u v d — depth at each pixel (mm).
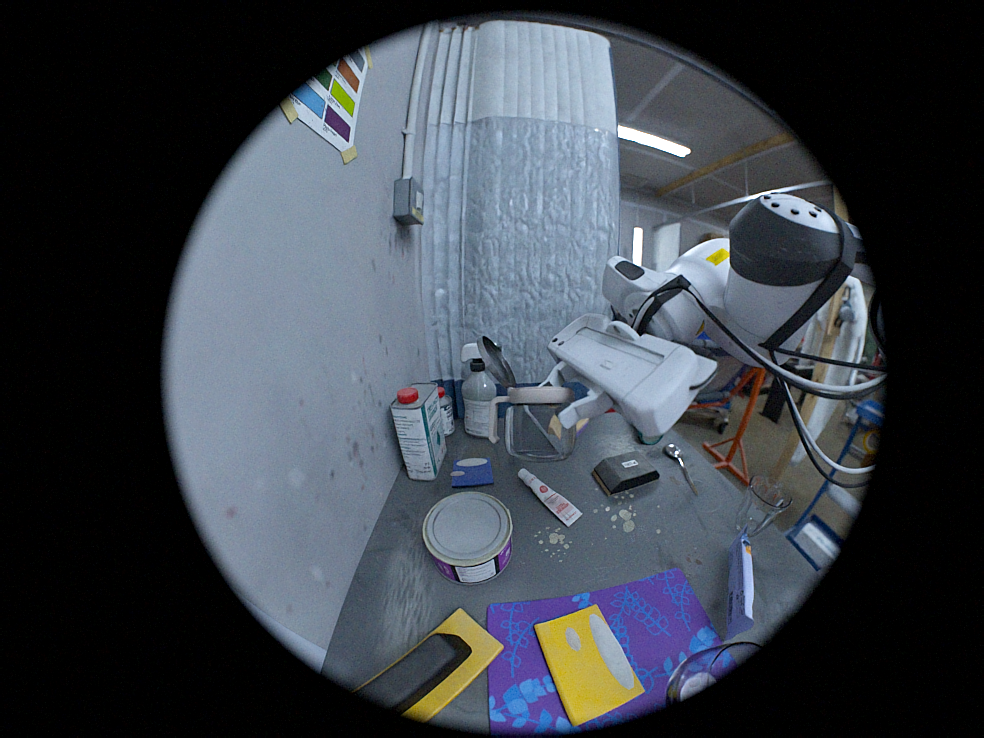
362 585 215
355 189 255
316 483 206
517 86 398
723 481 392
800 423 155
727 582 204
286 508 154
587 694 116
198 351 84
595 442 559
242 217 101
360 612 180
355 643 143
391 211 384
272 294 154
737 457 1648
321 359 235
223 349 106
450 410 570
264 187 113
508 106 420
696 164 1578
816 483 1123
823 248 83
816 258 88
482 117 432
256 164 94
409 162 381
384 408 405
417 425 381
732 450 1494
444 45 328
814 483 1131
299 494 176
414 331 575
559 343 303
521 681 135
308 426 207
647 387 165
